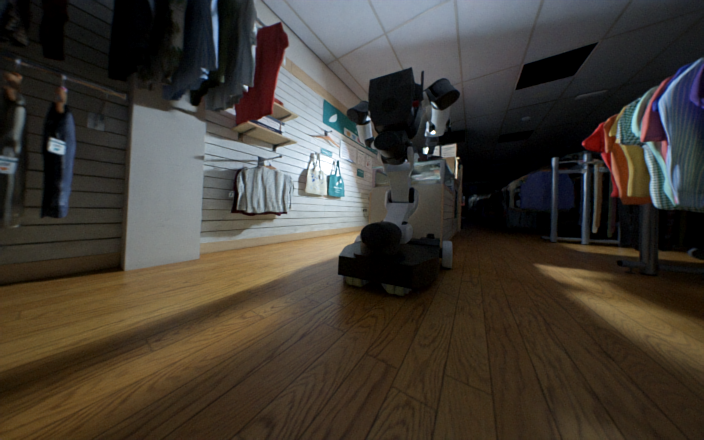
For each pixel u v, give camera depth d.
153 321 0.520
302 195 2.022
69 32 0.848
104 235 0.942
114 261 0.966
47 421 0.275
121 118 0.978
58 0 0.525
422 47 2.026
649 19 1.689
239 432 0.267
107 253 0.950
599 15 1.664
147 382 0.339
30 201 0.783
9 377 0.343
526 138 4.374
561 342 0.470
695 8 1.593
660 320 0.581
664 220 1.094
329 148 2.377
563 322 0.559
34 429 0.265
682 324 0.562
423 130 4.075
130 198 0.929
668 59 2.113
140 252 0.962
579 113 3.265
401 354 0.419
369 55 2.145
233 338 0.459
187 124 1.106
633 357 0.425
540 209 2.423
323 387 0.337
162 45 0.759
